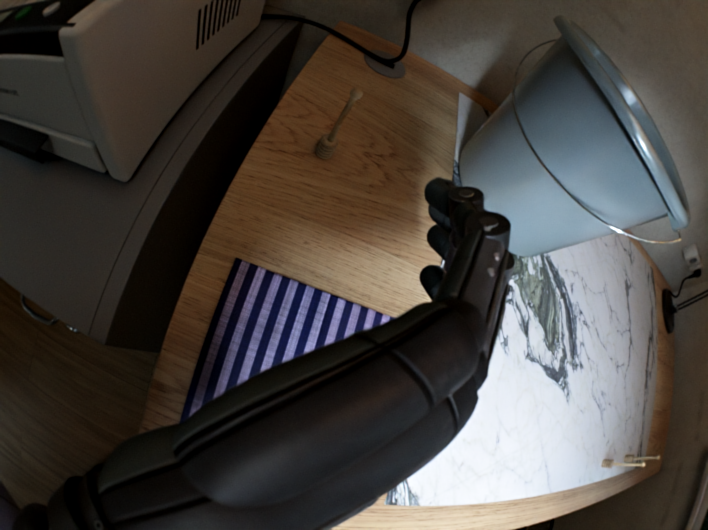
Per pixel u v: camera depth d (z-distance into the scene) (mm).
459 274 88
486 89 541
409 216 384
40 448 558
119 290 265
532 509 340
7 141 175
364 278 341
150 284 350
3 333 600
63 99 156
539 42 393
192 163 343
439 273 197
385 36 495
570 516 892
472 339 71
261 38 414
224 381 264
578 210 281
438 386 66
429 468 306
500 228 101
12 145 181
